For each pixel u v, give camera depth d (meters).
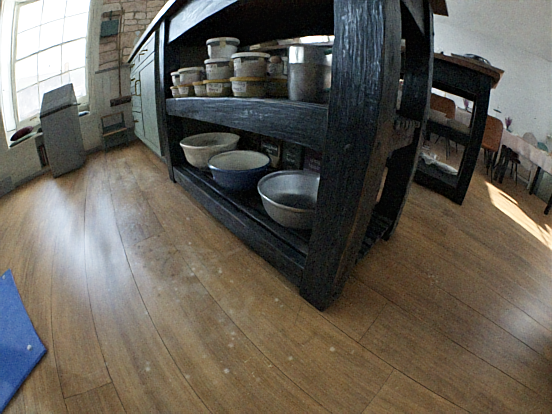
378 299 0.536
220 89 0.583
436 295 0.516
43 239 0.636
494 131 1.403
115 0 1.068
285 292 0.571
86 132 1.687
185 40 0.799
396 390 0.299
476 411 0.152
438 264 0.633
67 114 1.132
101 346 0.353
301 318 0.500
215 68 0.548
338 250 0.403
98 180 1.189
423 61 0.410
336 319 0.493
